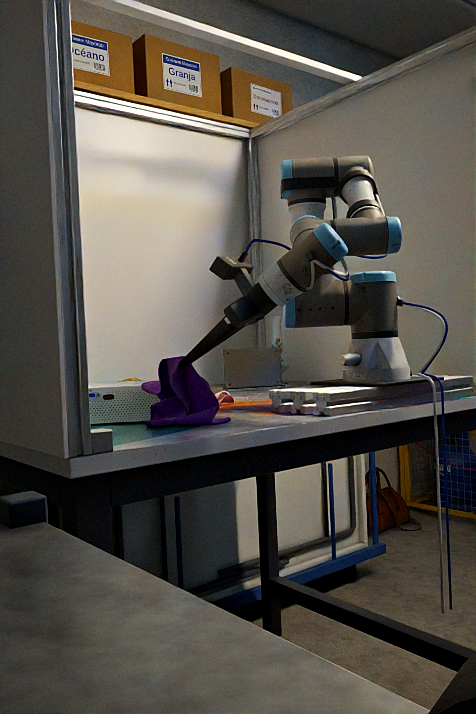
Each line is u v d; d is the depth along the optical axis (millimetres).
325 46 3496
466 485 3618
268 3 3192
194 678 253
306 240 994
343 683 244
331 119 1903
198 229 2050
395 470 3816
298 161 1221
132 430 996
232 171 2139
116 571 379
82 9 2609
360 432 1099
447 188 1608
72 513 787
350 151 1851
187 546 2175
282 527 2447
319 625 2281
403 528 3364
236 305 1005
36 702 241
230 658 268
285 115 2013
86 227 1812
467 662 148
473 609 2356
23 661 273
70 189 771
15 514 484
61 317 760
